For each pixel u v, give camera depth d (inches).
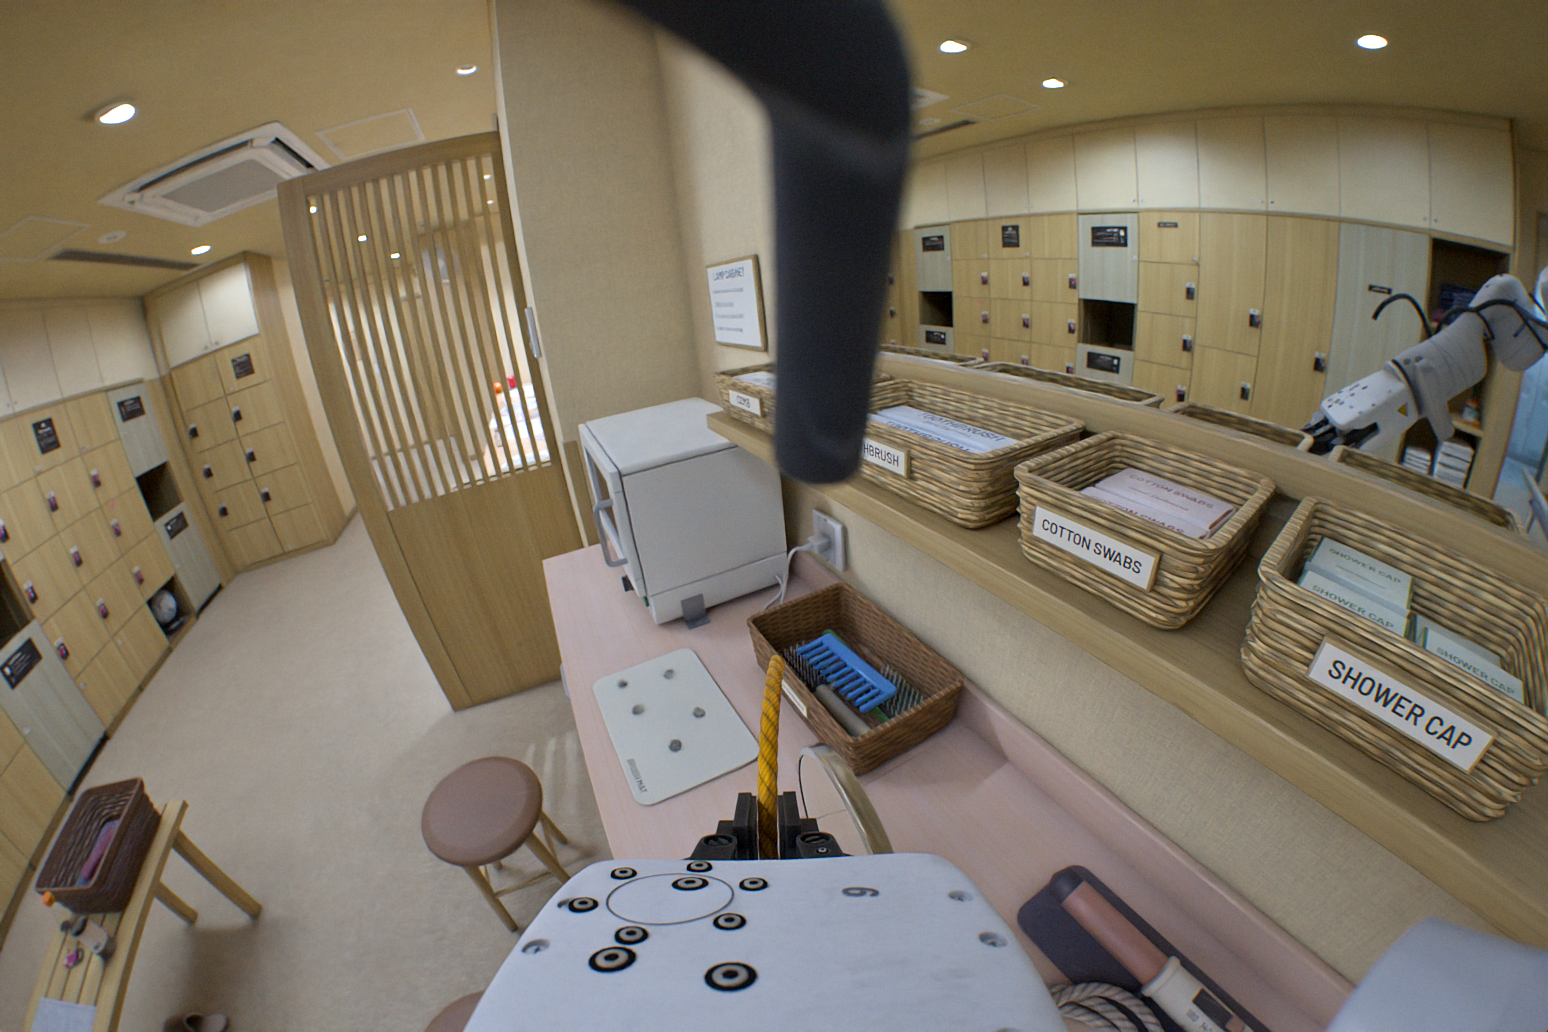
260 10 25.56
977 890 3.45
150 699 68.47
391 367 231.62
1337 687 4.75
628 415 41.77
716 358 43.11
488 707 71.03
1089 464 12.30
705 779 22.75
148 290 85.58
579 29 32.03
